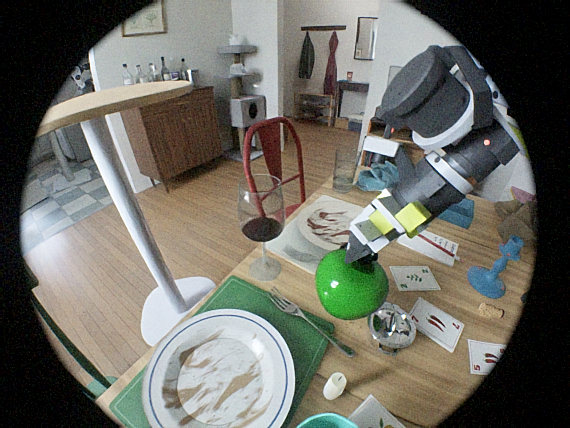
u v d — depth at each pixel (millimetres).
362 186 732
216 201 2063
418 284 422
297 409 268
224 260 1480
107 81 1598
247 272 453
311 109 4454
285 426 248
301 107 4543
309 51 3778
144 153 1896
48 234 1686
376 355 321
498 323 341
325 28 3463
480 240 521
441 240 517
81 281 1314
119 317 1134
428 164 212
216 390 275
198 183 2349
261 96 2595
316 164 2726
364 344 336
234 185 2308
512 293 388
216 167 2600
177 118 1898
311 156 2935
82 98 579
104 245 1589
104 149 600
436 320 354
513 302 370
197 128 2115
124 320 1122
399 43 1691
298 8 3481
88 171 2685
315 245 506
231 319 346
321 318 367
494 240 520
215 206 1997
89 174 2606
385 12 1592
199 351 316
